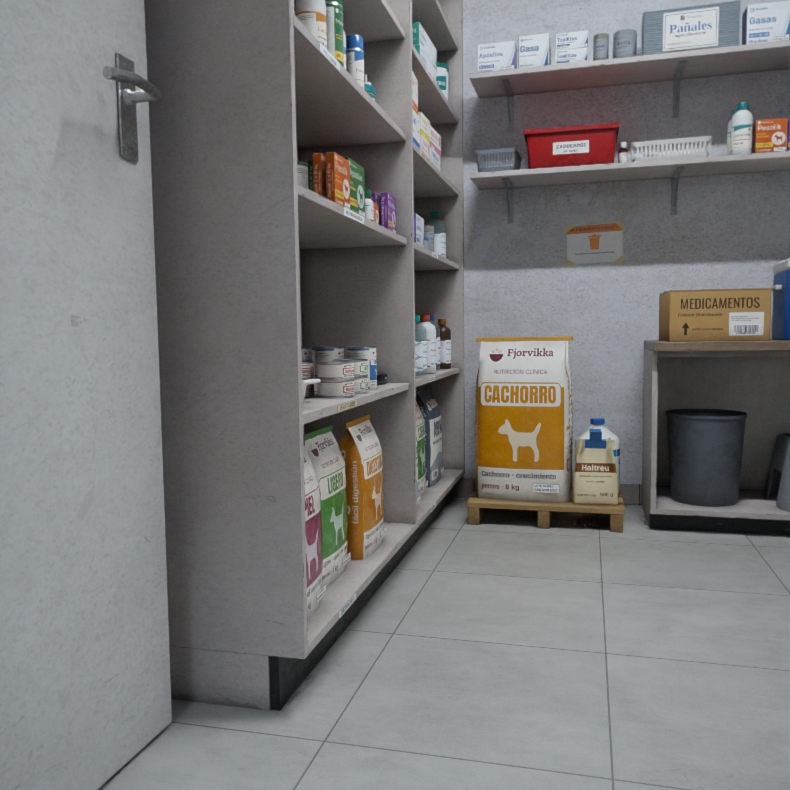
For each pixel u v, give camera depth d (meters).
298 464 1.288
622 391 2.844
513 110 2.856
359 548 1.819
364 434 1.880
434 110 2.722
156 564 1.241
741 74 2.660
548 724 1.282
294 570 1.306
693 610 1.791
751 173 2.676
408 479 2.151
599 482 2.531
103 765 1.116
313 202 1.394
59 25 1.013
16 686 0.949
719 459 2.467
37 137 0.974
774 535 2.428
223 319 1.301
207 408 1.322
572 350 2.878
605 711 1.324
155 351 1.232
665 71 2.618
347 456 1.806
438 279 2.964
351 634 1.672
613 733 1.252
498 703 1.356
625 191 2.785
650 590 1.930
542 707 1.340
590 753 1.194
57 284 1.011
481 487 2.659
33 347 0.970
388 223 1.994
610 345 2.842
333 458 1.683
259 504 1.312
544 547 2.321
